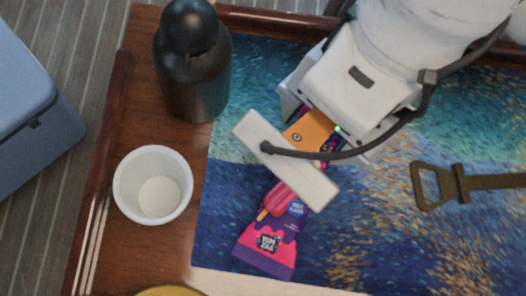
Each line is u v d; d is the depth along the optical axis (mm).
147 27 595
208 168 535
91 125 1450
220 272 499
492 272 495
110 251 508
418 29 351
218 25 408
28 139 1175
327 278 495
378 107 373
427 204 513
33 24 1567
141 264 503
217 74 441
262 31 592
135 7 605
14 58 1113
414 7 341
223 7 569
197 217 518
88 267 494
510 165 532
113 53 1528
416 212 516
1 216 1363
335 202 521
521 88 562
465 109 554
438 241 506
